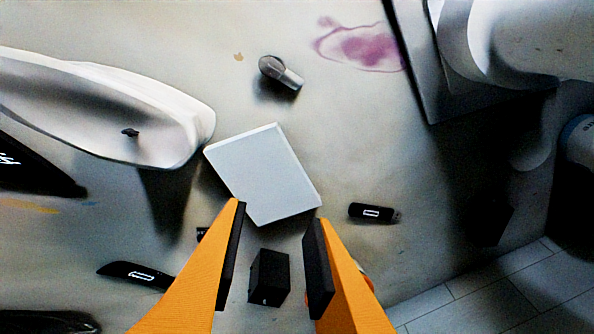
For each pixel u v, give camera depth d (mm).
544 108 426
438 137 404
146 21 262
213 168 336
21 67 218
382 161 399
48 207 320
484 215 474
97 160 302
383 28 303
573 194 556
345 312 54
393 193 434
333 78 321
